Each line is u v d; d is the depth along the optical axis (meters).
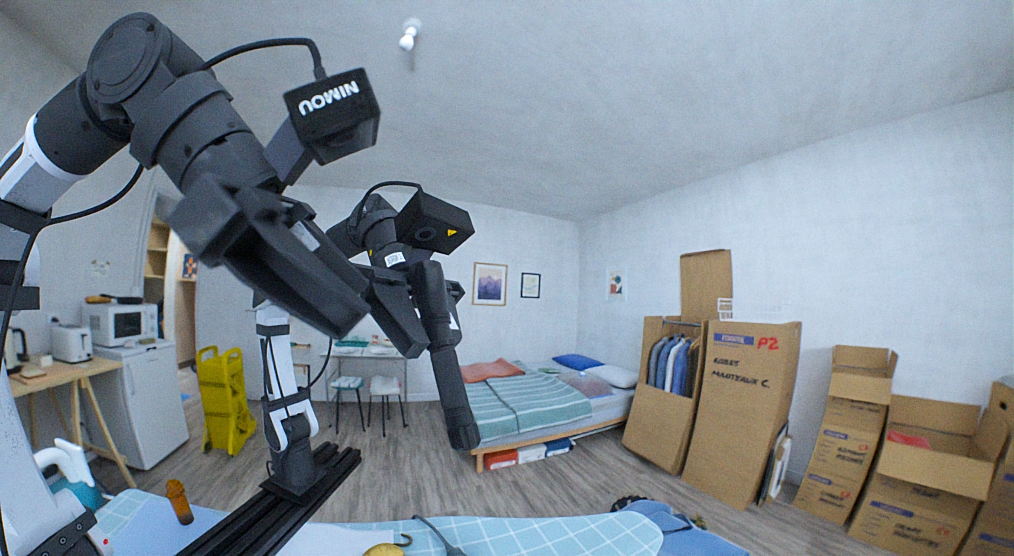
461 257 3.018
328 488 0.389
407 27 0.752
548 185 2.475
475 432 0.193
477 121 1.513
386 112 1.374
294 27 0.627
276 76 0.877
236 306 1.947
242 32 0.539
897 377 0.486
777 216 1.302
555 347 3.466
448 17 0.742
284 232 0.100
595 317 3.246
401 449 1.758
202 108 0.069
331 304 0.127
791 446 1.013
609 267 3.024
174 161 0.067
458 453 1.798
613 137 1.563
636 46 0.804
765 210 1.387
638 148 1.644
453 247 0.266
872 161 0.605
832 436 0.675
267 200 0.086
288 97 0.087
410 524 0.358
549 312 3.441
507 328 3.210
